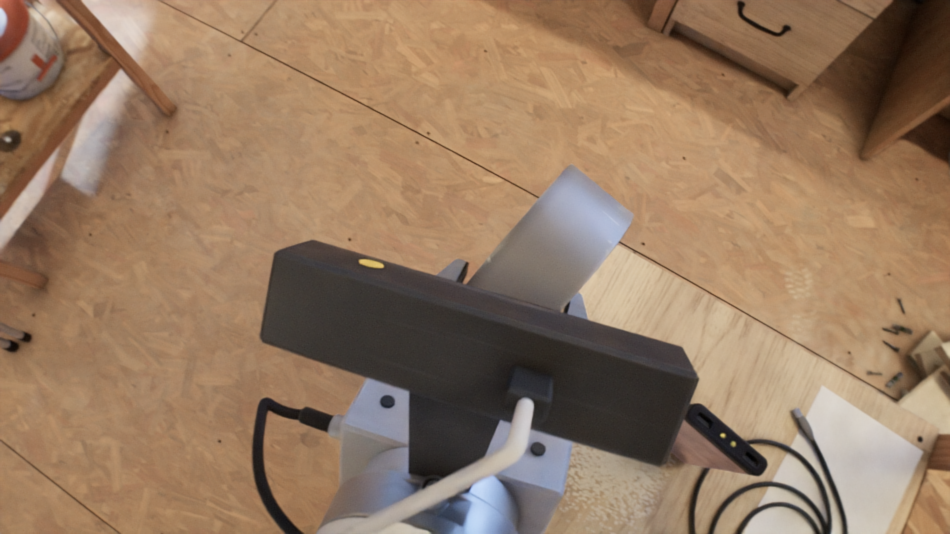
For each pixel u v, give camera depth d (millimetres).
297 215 1513
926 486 588
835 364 1415
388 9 1676
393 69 1623
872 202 1527
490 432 175
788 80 1580
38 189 1535
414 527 188
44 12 1335
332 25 1663
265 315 173
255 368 1413
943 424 1337
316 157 1555
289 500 1334
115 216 1513
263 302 1455
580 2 1685
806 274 1474
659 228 1505
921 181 1544
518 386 147
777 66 1498
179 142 1568
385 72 1621
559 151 1559
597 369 159
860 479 535
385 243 1494
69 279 1468
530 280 330
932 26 1503
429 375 167
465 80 1614
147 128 1580
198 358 1418
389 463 220
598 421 161
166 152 1561
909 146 1572
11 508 1318
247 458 1358
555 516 530
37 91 1266
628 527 526
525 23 1664
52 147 1279
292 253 170
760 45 1470
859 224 1510
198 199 1525
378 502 196
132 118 1589
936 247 1494
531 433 240
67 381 1400
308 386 1402
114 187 1535
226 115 1589
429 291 168
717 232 1503
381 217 1512
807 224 1510
